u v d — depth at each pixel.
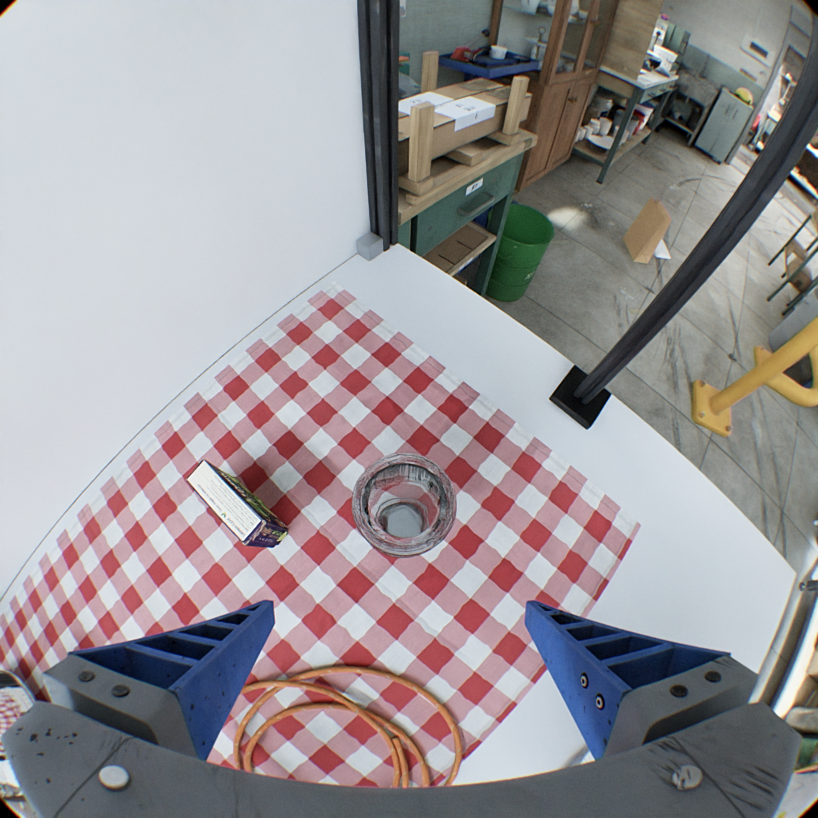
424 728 0.265
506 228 1.437
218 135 0.235
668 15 1.821
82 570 0.303
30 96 0.091
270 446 0.377
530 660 0.293
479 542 0.342
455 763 0.244
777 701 0.673
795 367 1.510
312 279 0.467
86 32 0.087
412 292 0.471
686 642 0.290
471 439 0.387
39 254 0.175
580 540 0.342
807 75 0.051
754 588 0.308
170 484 0.354
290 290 0.448
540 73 1.205
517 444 0.386
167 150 0.211
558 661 0.094
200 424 0.385
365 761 0.247
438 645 0.300
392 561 0.333
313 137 0.308
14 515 0.257
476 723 0.267
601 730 0.062
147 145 0.195
